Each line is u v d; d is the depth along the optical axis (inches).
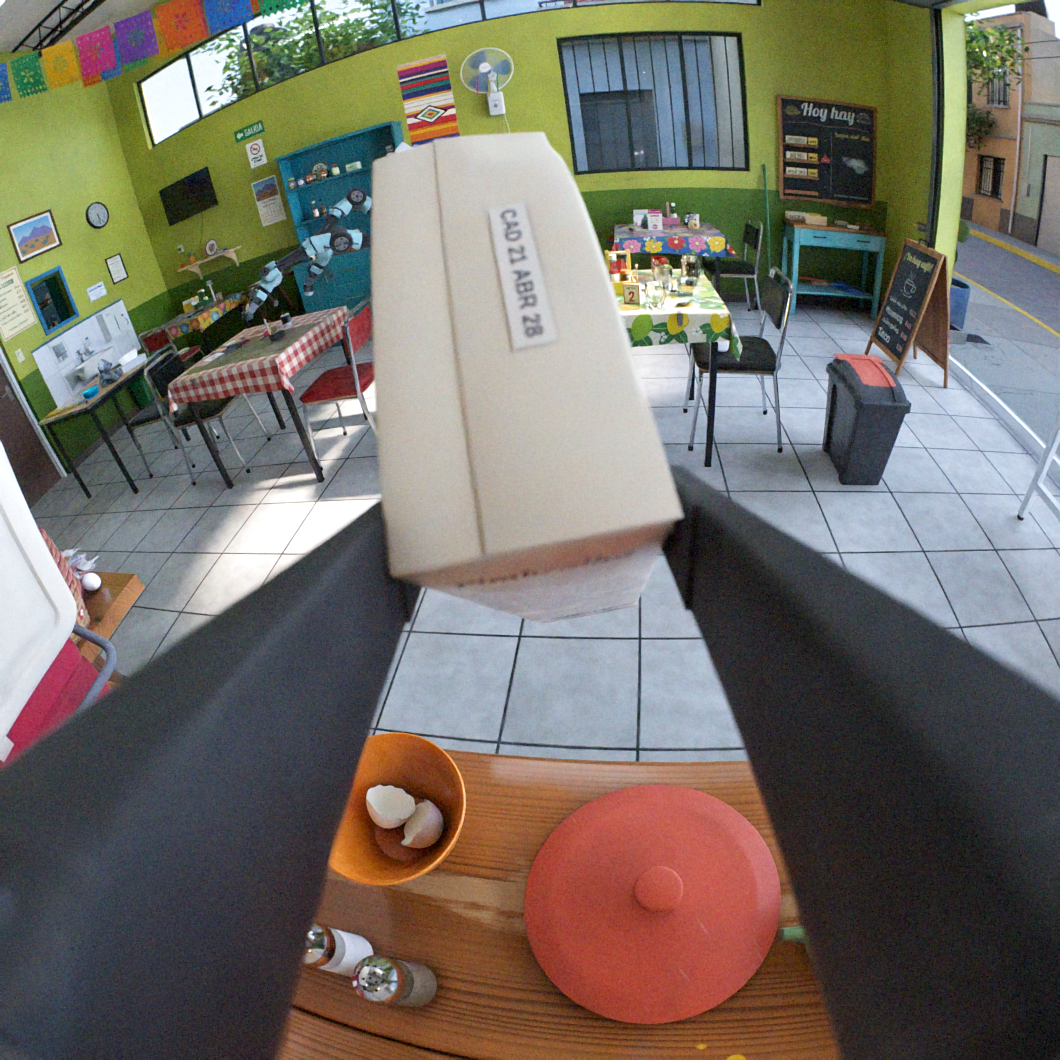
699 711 56.52
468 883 13.96
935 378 111.46
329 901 13.62
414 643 70.28
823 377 115.50
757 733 2.10
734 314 155.69
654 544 3.33
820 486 83.73
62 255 128.13
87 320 146.80
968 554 65.85
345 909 13.42
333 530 92.92
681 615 67.67
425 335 3.29
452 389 3.17
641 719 57.05
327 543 2.65
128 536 104.56
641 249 130.49
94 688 13.28
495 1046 9.93
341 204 93.44
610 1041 9.74
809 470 87.56
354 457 112.85
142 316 175.22
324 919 13.13
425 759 16.02
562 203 3.37
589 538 2.87
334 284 165.84
